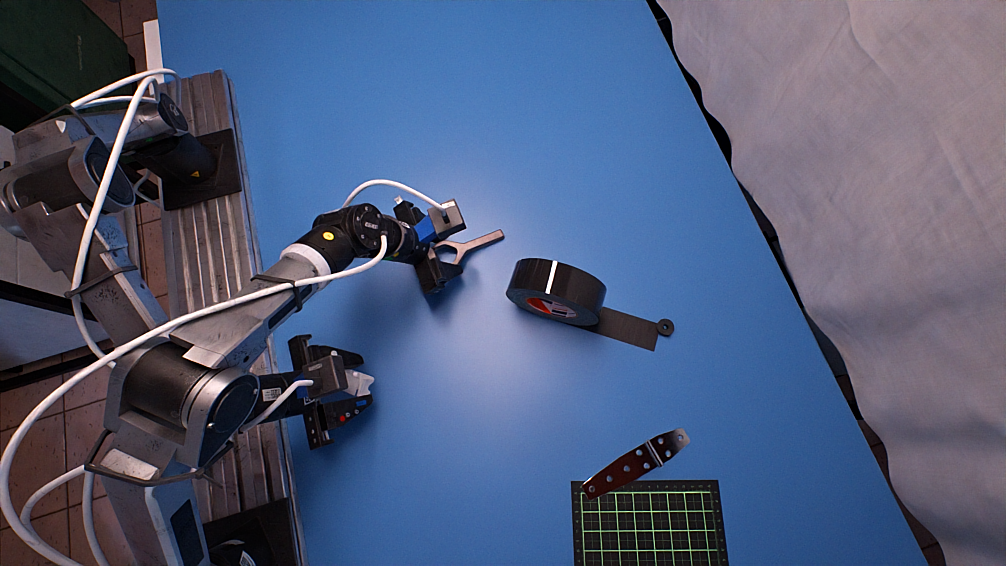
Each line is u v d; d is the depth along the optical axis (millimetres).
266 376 567
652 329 762
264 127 880
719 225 814
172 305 783
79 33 1591
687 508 682
